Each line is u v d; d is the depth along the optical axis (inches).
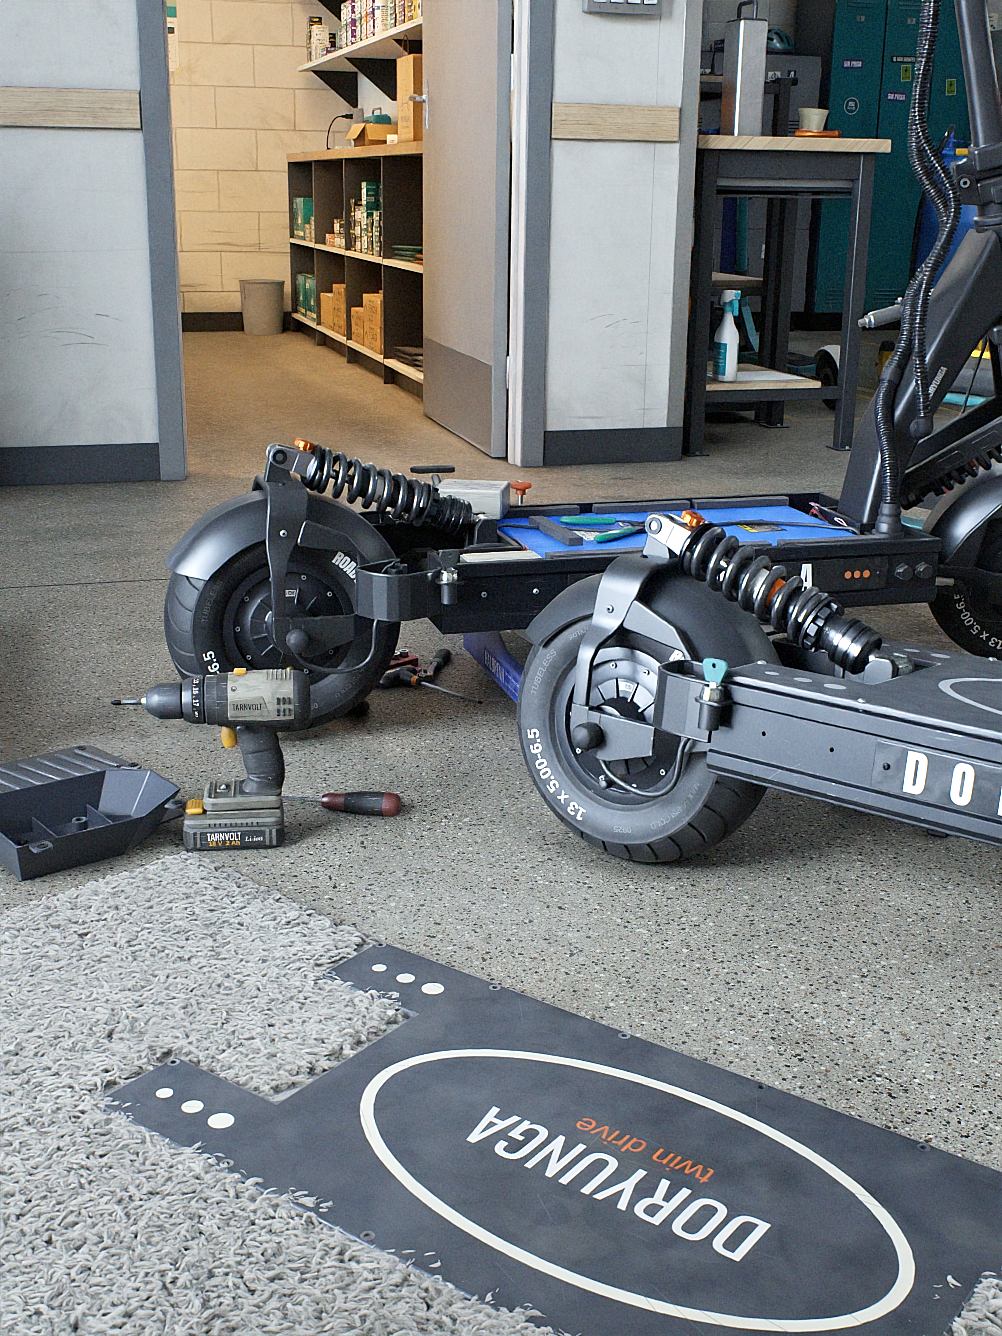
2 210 150.80
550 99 161.96
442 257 193.90
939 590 96.79
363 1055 54.50
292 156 309.14
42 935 62.98
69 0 147.13
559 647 70.73
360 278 267.14
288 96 315.34
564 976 61.59
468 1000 58.28
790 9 339.07
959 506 96.42
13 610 112.71
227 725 71.49
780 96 195.97
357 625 82.73
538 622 71.58
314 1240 44.97
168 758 84.25
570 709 71.69
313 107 317.30
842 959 63.27
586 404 173.30
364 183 249.96
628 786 67.66
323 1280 43.42
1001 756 54.25
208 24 307.25
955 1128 51.96
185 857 70.22
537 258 166.46
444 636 107.74
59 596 116.67
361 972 60.24
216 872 68.52
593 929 65.53
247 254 322.07
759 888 69.59
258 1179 47.54
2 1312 41.93
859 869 71.68
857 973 62.16
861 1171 48.45
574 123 163.14
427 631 108.89
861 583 87.05
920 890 69.62
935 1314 42.32
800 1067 55.44
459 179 183.14
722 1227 45.74
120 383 158.61
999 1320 42.42
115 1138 49.69
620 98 164.44
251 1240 44.87
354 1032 55.84
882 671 63.04
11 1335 41.06
